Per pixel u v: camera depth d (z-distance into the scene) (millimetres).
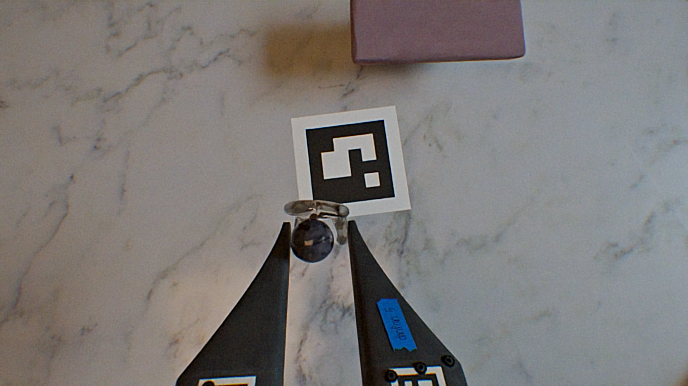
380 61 279
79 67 337
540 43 330
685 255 296
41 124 328
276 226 308
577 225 302
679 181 306
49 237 311
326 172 315
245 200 312
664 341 286
